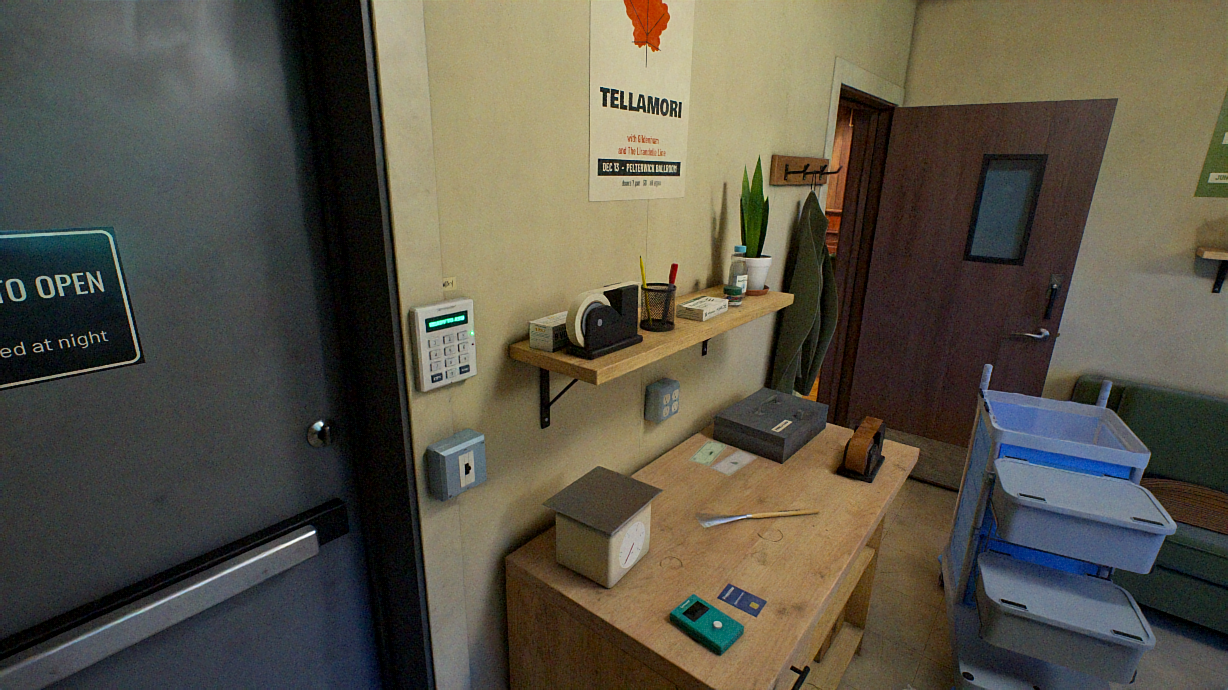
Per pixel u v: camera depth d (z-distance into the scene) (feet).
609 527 3.675
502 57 3.372
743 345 6.856
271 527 3.398
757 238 5.435
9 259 2.358
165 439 2.914
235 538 3.278
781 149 6.598
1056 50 8.652
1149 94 8.138
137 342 2.744
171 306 2.823
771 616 3.659
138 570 2.936
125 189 2.600
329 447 3.614
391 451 3.498
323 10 2.905
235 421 3.155
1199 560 6.760
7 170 2.306
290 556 3.332
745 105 5.740
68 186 2.453
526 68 3.525
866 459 5.215
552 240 3.997
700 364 6.091
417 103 2.989
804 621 3.625
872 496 5.050
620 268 4.669
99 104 2.478
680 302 5.200
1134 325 8.782
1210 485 7.792
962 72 9.432
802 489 5.138
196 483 3.065
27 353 2.455
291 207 3.161
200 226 2.851
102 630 2.687
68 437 2.617
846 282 11.017
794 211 7.259
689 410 6.104
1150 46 8.029
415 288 3.198
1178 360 8.558
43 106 2.348
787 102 6.475
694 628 3.467
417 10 2.890
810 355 7.499
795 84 6.545
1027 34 8.820
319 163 3.182
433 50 3.026
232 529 3.256
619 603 3.741
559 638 3.956
